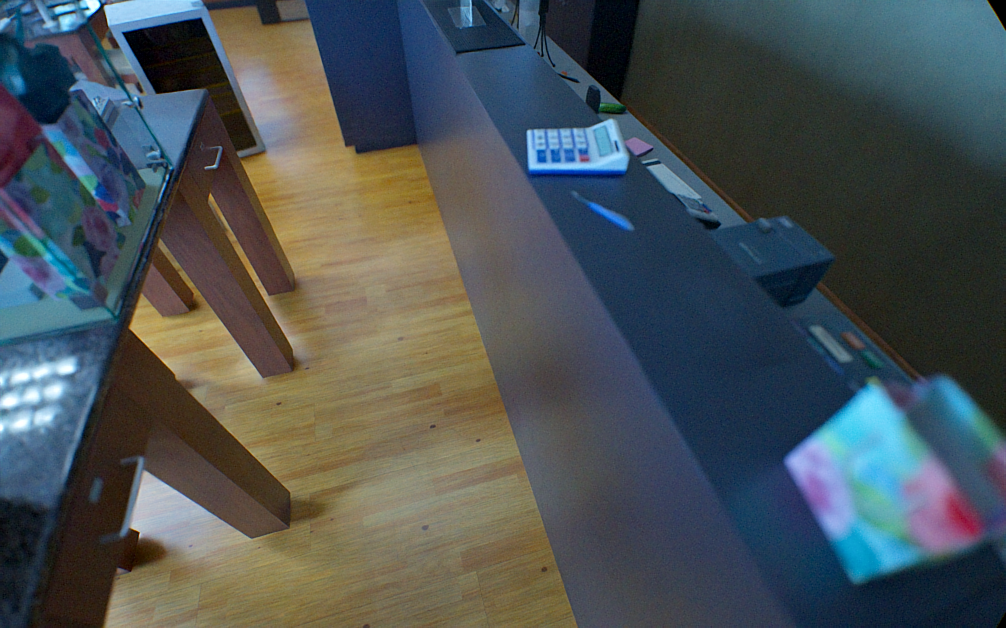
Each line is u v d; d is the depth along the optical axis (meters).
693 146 2.662
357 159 2.972
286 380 1.833
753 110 2.184
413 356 1.905
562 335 0.837
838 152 1.820
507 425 1.690
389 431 1.679
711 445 0.491
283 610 1.307
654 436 0.559
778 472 0.470
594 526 0.896
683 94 2.647
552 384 0.979
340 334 1.989
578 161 0.841
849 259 1.872
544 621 1.282
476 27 1.408
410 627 1.276
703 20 2.369
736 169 2.373
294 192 2.727
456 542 1.423
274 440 1.660
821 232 1.971
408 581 1.353
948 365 1.594
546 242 0.811
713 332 0.595
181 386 0.992
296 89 3.736
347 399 1.771
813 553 0.419
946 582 0.400
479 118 1.113
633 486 0.658
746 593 0.437
